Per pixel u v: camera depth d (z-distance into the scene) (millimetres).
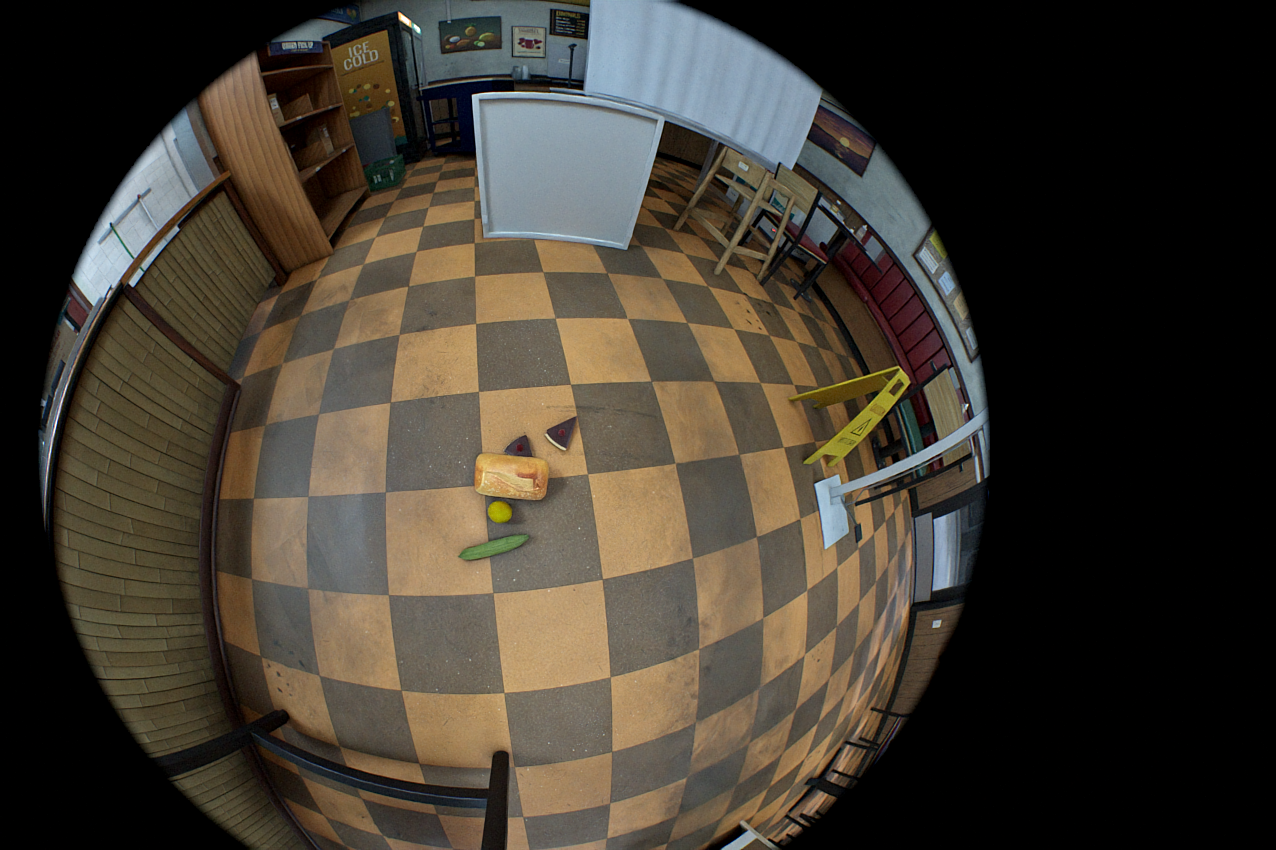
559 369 930
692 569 714
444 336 981
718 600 675
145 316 317
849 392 621
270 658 589
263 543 728
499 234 1189
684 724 534
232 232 646
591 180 867
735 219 1589
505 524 769
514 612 691
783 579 674
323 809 317
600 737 547
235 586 664
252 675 548
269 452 838
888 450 713
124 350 251
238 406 912
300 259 1186
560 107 543
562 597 703
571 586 712
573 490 799
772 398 913
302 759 312
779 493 779
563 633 669
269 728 392
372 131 1230
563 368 931
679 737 516
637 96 571
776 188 584
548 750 537
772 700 504
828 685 443
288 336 1028
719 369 948
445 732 558
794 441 848
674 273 1146
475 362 940
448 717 578
